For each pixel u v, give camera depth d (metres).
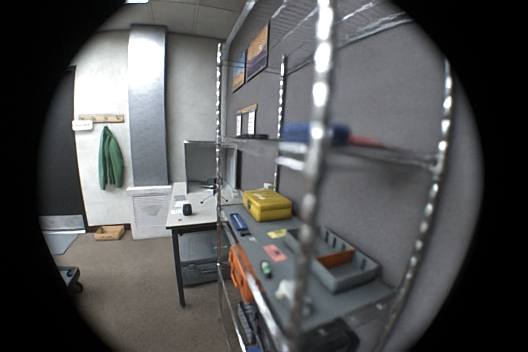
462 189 0.373
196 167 2.348
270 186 1.314
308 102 0.916
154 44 2.019
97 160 2.234
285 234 0.761
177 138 2.526
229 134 2.538
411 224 0.494
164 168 2.399
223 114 2.661
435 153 0.430
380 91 0.561
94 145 2.183
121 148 2.309
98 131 2.165
